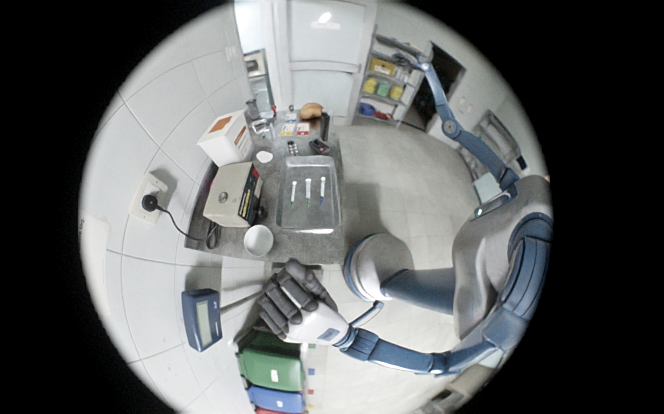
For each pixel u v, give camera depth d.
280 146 0.499
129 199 0.095
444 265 1.111
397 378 0.623
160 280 0.181
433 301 0.335
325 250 0.371
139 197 0.117
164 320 0.140
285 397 0.295
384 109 1.827
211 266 0.448
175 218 0.270
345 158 1.530
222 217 0.287
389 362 0.166
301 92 1.209
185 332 0.199
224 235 0.374
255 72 0.939
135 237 0.117
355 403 0.493
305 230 0.388
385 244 0.916
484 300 0.097
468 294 0.157
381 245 0.913
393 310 0.983
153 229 0.182
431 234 1.240
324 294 0.211
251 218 0.360
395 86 1.274
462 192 1.515
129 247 0.094
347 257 1.061
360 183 1.413
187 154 0.280
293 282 0.199
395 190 1.407
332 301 0.215
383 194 1.380
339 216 0.356
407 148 1.710
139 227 0.132
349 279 0.973
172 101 0.123
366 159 1.543
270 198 0.419
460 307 0.167
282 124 0.559
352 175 1.446
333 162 0.420
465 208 1.402
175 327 0.168
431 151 1.783
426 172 1.560
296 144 0.503
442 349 0.679
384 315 0.971
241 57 0.270
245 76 0.405
